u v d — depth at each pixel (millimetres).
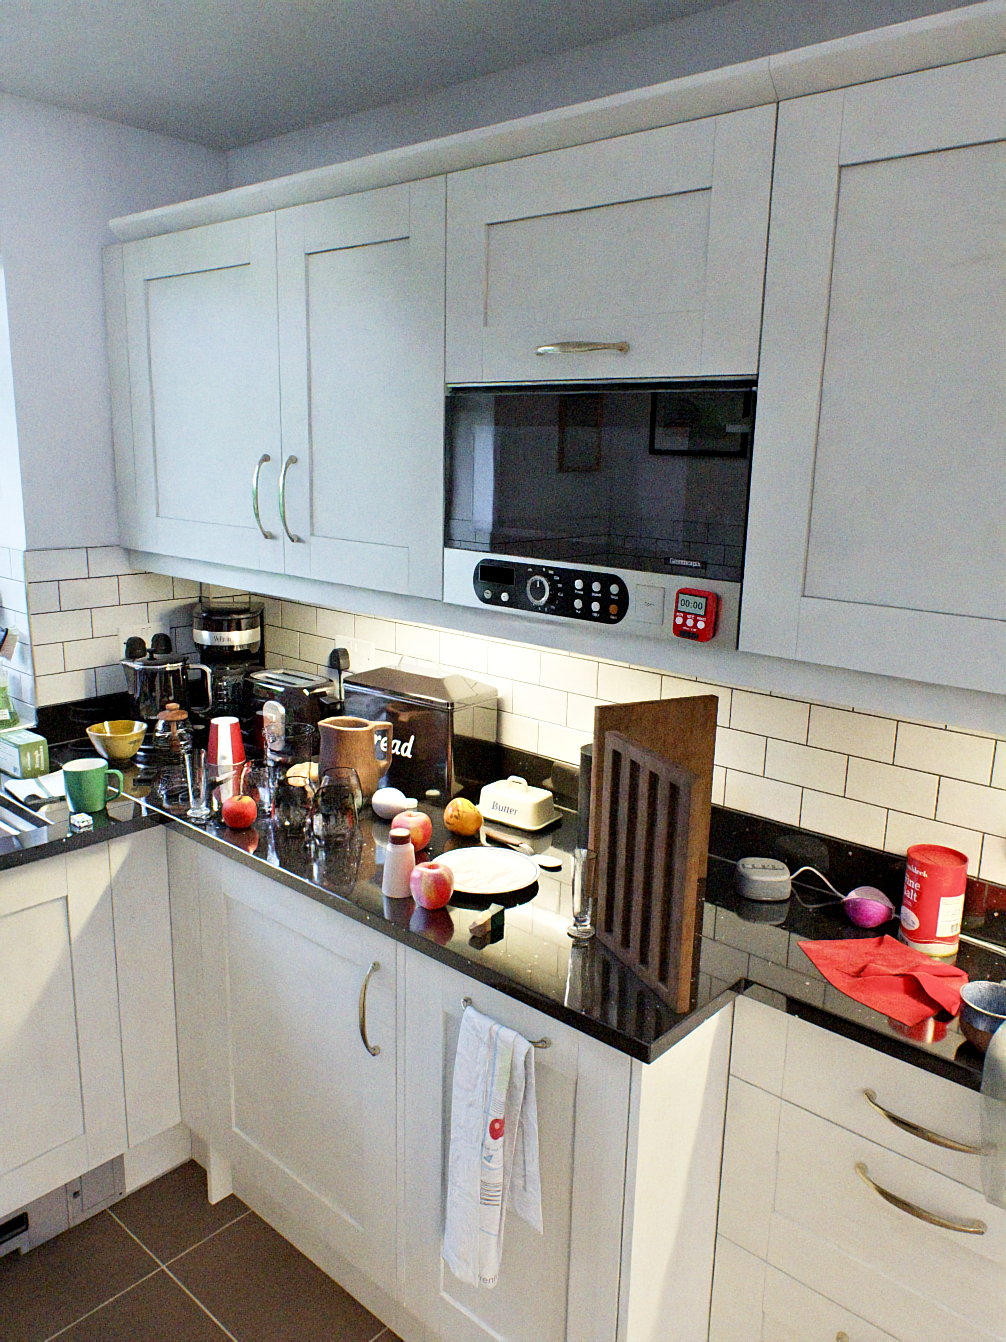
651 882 1455
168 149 2526
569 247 1549
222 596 2786
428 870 1672
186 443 2326
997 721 1250
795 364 1331
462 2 1713
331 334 1940
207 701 2564
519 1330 1629
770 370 1355
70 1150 2096
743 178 1341
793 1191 1532
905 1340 1436
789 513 1367
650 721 1716
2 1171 1999
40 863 1948
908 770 1673
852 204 1260
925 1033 1364
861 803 1736
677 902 1374
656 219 1443
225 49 1947
